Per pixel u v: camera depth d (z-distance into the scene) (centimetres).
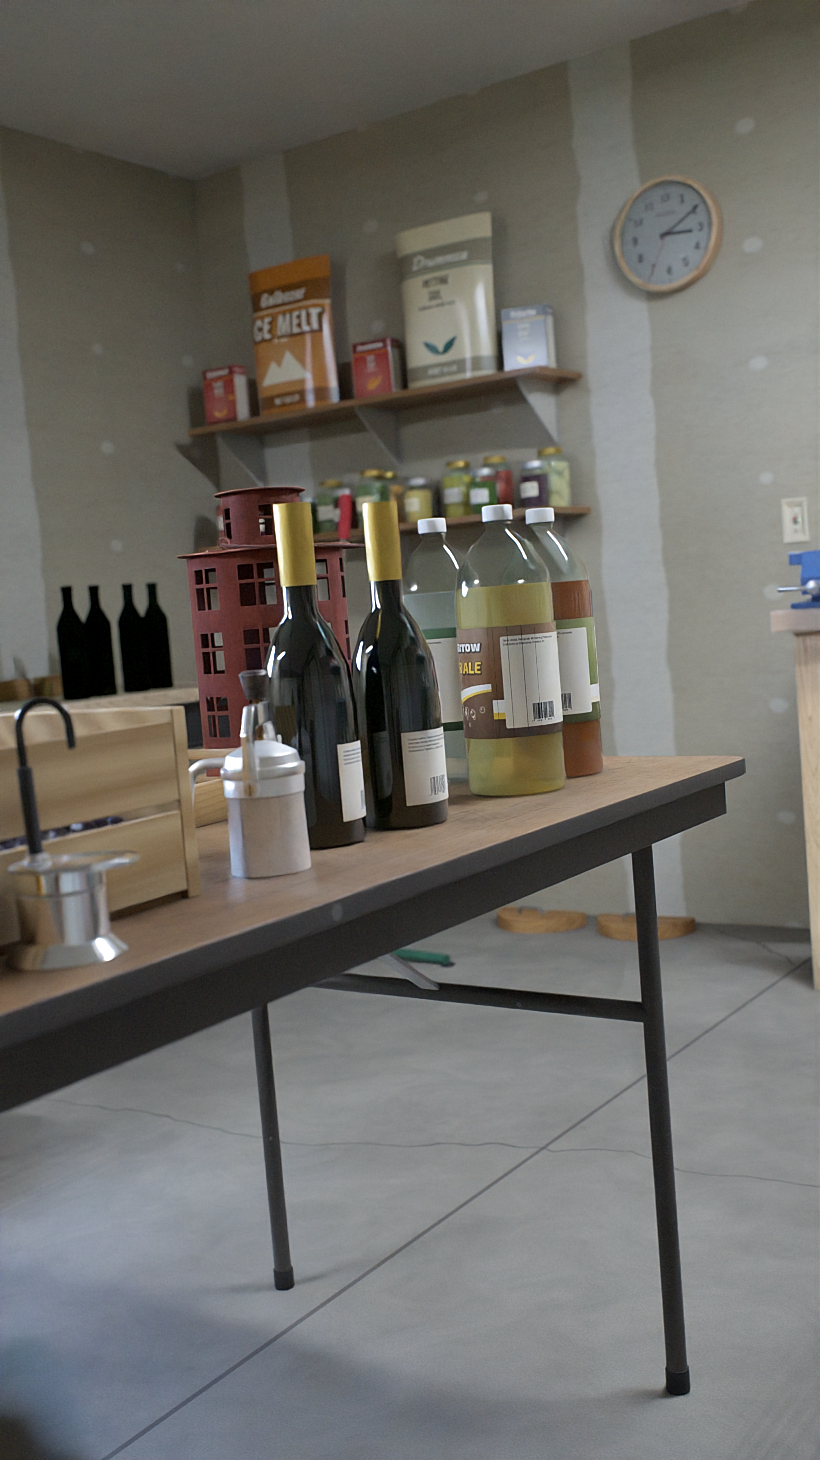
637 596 411.8
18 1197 248.9
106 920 95.8
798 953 368.5
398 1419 171.3
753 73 376.4
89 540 445.6
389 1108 278.4
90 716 116.3
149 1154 264.3
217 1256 219.4
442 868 120.0
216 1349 191.3
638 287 401.1
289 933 103.7
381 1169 248.3
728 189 383.7
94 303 449.2
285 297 455.2
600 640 420.0
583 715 168.0
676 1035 309.3
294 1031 335.3
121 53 375.8
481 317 416.7
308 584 132.4
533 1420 168.8
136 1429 173.7
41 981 89.7
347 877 116.6
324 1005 355.6
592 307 409.6
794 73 370.5
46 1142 274.9
